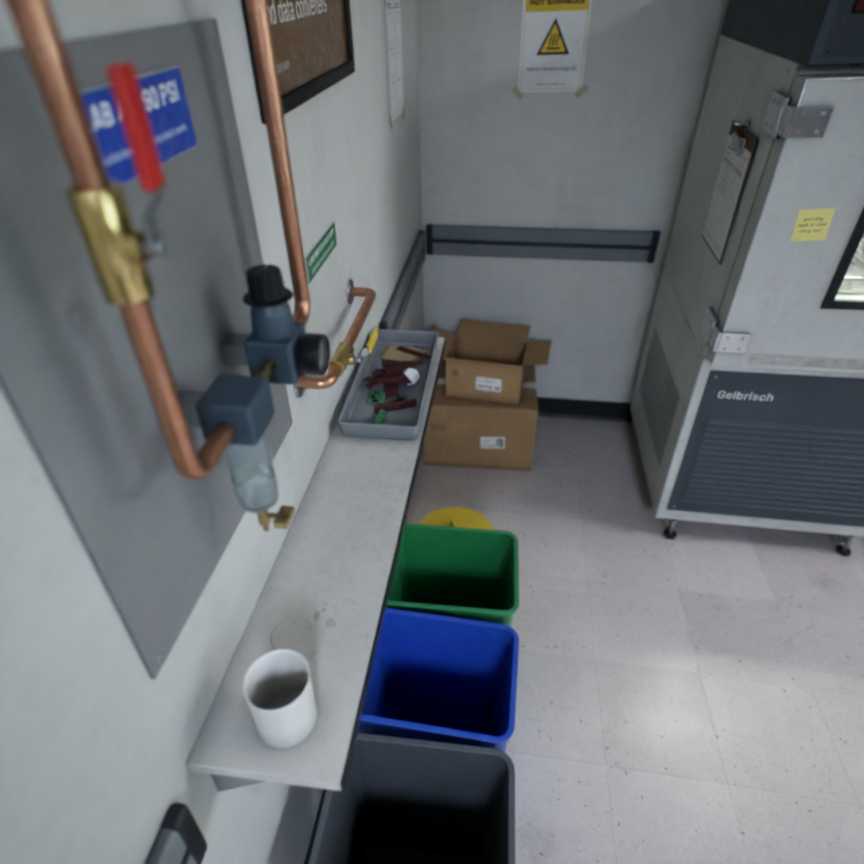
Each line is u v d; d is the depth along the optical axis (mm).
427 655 1549
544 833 1512
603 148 2193
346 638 915
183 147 653
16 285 450
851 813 1554
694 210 2015
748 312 1623
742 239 1580
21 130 448
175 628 712
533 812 1548
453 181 2326
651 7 1944
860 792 1592
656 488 2213
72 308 507
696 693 1795
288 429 1039
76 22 504
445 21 2033
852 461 1946
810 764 1643
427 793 1332
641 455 2473
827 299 1574
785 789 1594
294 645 907
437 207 2392
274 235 935
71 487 521
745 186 1592
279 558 1041
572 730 1709
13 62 439
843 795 1586
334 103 1192
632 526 2324
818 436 1904
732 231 1656
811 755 1661
